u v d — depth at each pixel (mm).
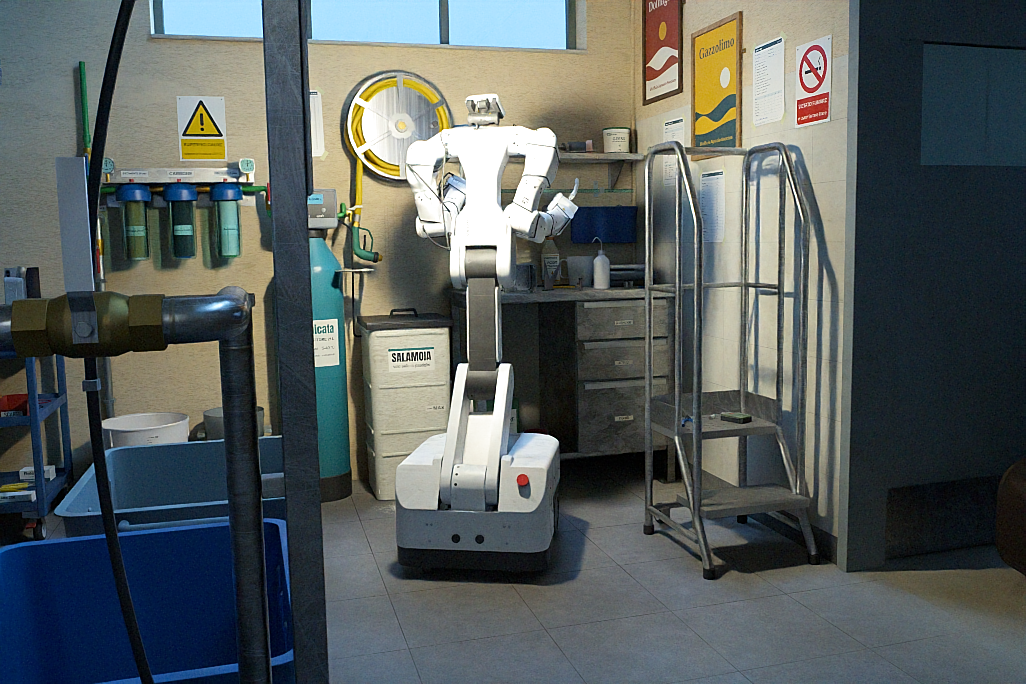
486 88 4214
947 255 2983
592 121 4375
